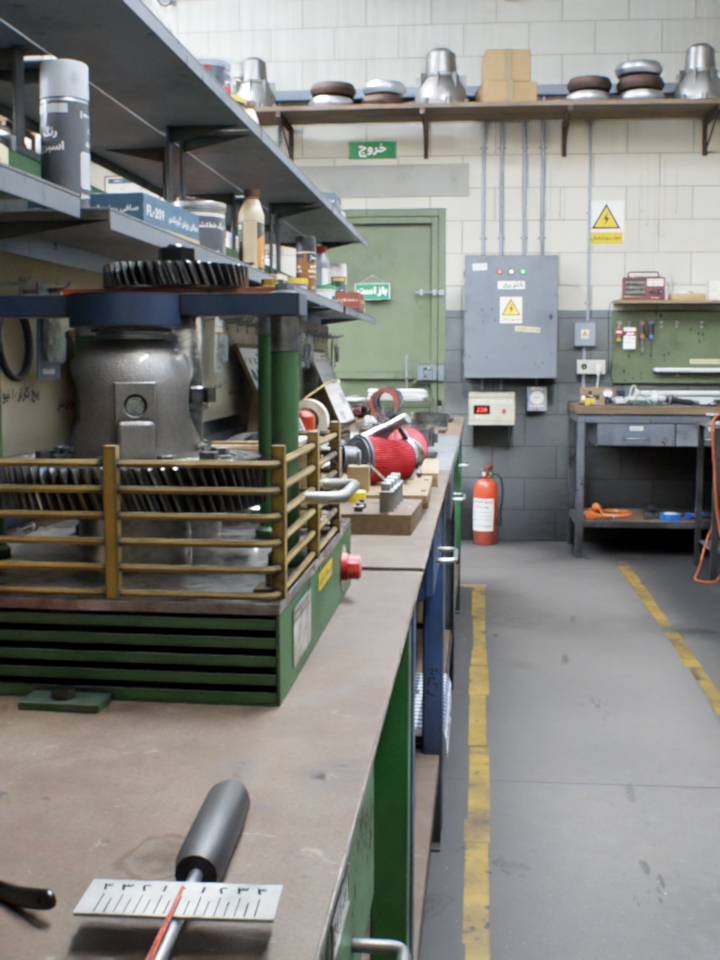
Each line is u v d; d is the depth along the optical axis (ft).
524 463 22.292
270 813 1.938
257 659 2.537
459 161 21.808
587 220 21.662
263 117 21.152
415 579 4.042
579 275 21.790
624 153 21.452
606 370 21.926
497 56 20.283
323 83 20.707
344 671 2.838
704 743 10.457
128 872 1.706
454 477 11.903
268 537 3.446
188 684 2.697
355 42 21.781
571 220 21.695
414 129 21.837
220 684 2.698
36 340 5.390
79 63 4.684
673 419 20.001
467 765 9.921
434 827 8.264
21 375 4.823
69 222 4.708
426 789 7.532
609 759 10.053
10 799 1.990
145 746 2.276
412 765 4.411
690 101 19.817
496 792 9.289
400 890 4.146
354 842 2.396
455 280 22.061
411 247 22.223
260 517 2.517
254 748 2.267
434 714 8.172
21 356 5.214
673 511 21.432
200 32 22.086
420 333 22.383
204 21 22.054
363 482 5.841
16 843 1.806
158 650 3.015
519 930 6.994
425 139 21.276
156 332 2.949
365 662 2.923
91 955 1.461
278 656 2.531
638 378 21.798
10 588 2.601
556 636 14.611
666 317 21.617
